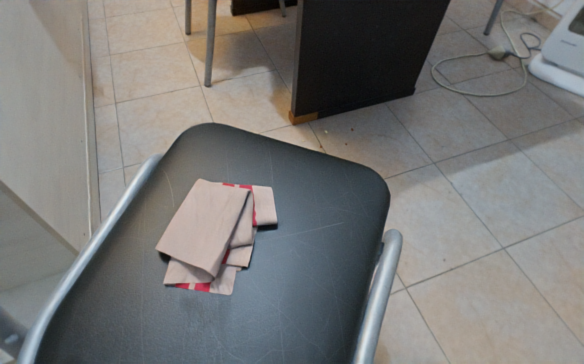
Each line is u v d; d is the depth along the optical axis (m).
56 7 1.057
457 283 0.842
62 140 0.792
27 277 0.710
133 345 0.327
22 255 0.650
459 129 1.169
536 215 0.967
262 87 1.281
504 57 1.435
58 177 0.711
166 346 0.327
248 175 0.454
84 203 0.819
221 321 0.342
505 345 0.759
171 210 0.419
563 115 1.224
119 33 1.480
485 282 0.845
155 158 0.496
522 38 1.516
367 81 1.128
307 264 0.381
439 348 0.753
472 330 0.777
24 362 0.333
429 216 0.957
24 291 0.714
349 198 0.436
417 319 0.789
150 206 0.423
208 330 0.337
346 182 0.452
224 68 1.346
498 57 1.410
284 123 1.167
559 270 0.869
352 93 1.147
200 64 1.358
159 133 1.126
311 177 0.455
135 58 1.373
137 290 0.359
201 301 0.353
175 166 0.462
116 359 0.320
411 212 0.963
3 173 0.514
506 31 1.547
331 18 0.892
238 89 1.271
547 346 0.760
